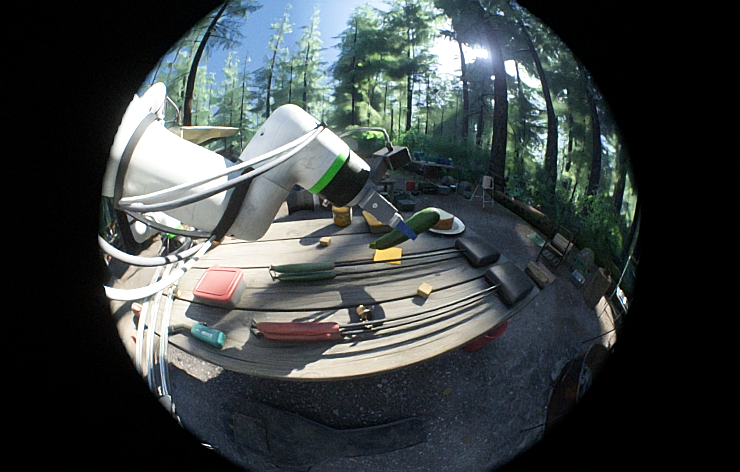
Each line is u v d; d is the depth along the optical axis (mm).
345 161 238
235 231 177
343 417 463
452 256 522
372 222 615
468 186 4486
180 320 194
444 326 300
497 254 456
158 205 50
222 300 260
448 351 255
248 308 312
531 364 501
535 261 1509
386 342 277
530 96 6189
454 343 260
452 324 302
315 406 502
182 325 175
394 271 463
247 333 251
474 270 454
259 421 263
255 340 243
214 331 204
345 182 248
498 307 319
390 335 291
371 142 13539
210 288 275
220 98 15000
